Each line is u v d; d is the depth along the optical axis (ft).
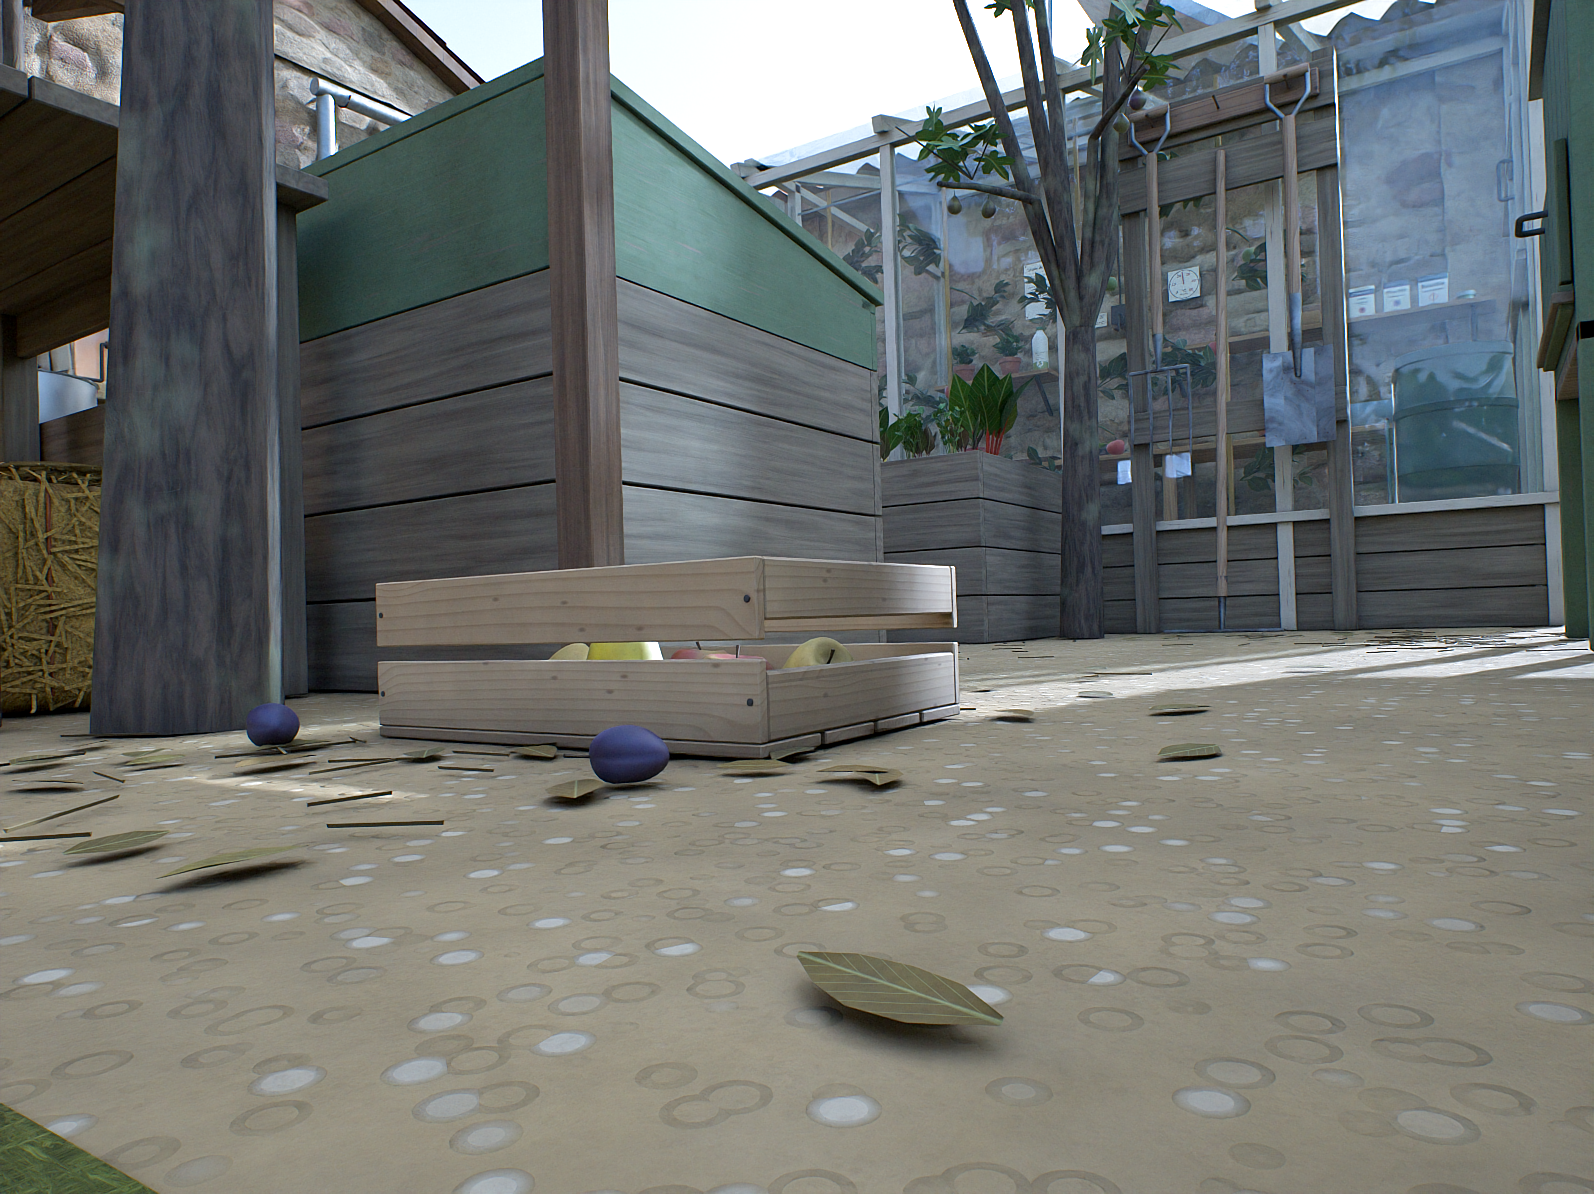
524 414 4.458
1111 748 2.222
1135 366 11.147
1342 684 3.669
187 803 1.909
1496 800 1.511
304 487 5.378
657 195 4.757
